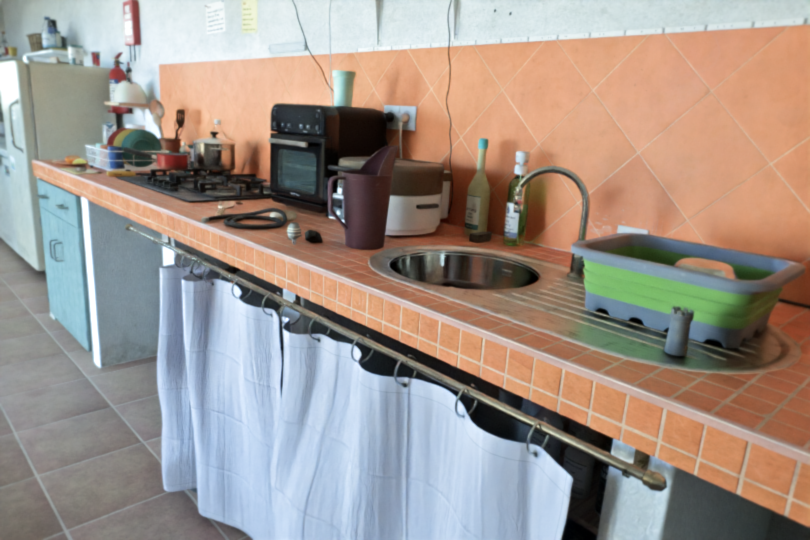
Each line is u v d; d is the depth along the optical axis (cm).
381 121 209.1
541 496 91.9
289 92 264.3
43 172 315.4
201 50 323.2
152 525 183.3
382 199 154.3
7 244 516.3
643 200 152.4
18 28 619.1
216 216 185.7
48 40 467.1
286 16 260.0
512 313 112.9
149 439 230.1
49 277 334.8
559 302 121.8
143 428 237.6
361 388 117.4
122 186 247.5
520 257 159.7
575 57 161.0
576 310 117.2
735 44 132.2
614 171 157.1
